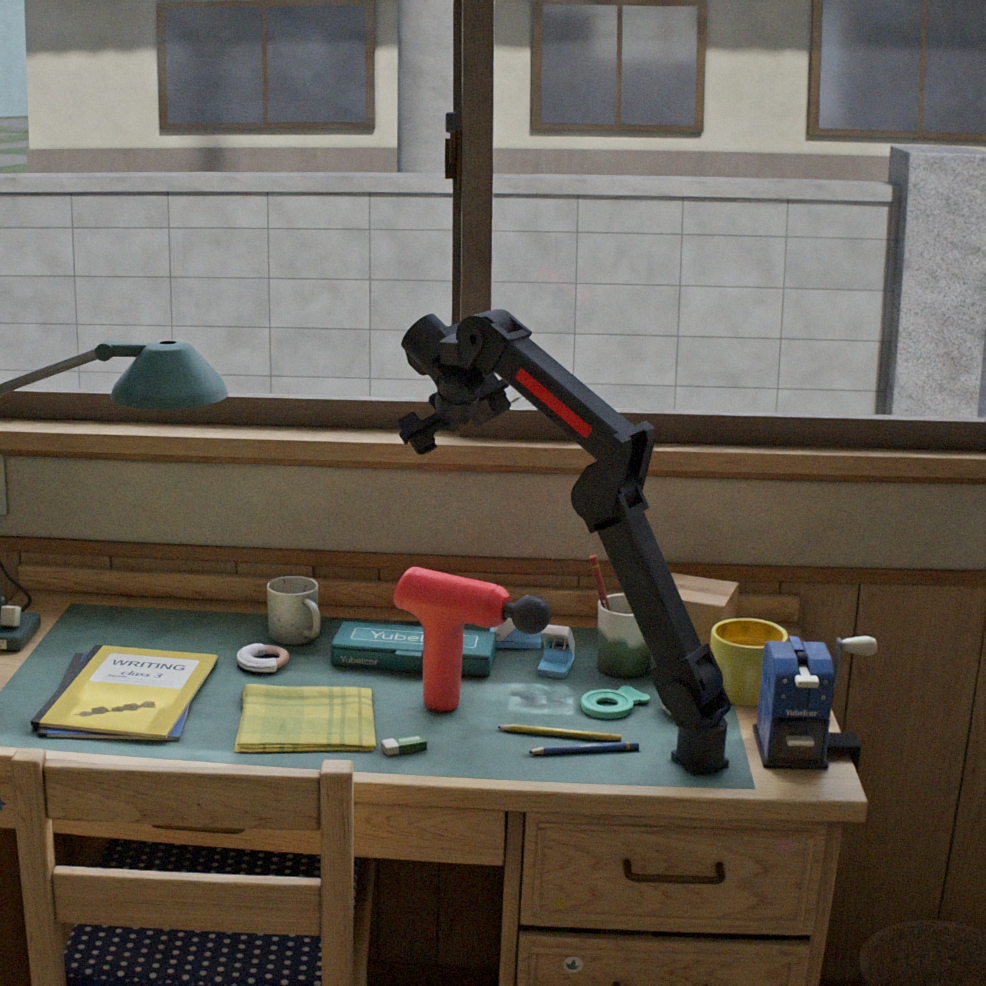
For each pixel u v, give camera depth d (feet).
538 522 7.530
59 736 6.311
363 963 6.216
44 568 7.955
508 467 7.454
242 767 6.047
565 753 6.102
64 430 7.819
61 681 6.866
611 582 7.535
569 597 7.531
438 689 6.475
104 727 6.318
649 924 5.920
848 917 7.789
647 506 6.013
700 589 6.949
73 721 6.374
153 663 6.962
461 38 7.225
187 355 6.738
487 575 7.629
